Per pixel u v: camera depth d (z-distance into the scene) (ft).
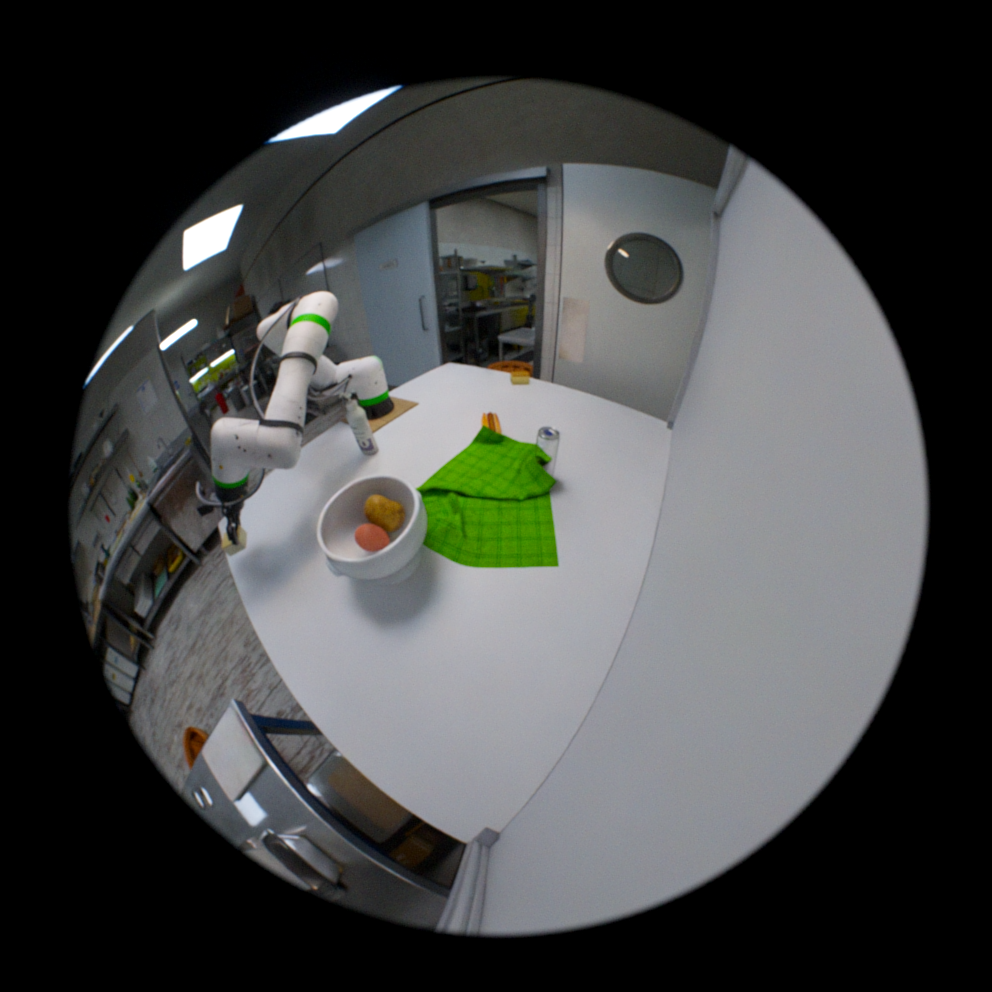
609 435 2.962
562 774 0.807
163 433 3.093
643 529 2.038
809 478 0.323
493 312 10.021
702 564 0.870
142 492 2.503
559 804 0.576
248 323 10.568
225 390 15.849
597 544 1.959
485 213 7.982
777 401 0.517
